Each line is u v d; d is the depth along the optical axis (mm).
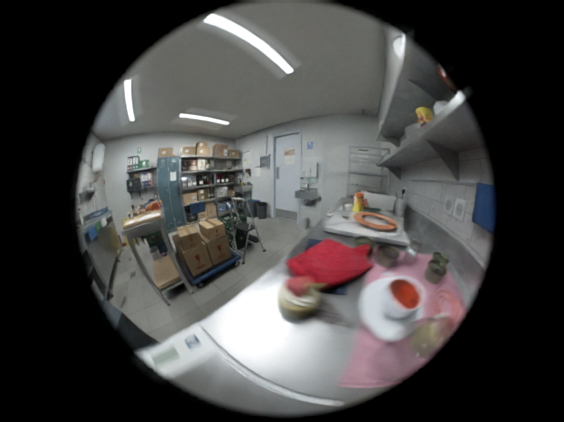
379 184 1813
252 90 1225
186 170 2195
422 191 447
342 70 685
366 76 639
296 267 265
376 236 383
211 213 3008
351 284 217
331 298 189
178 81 491
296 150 2661
